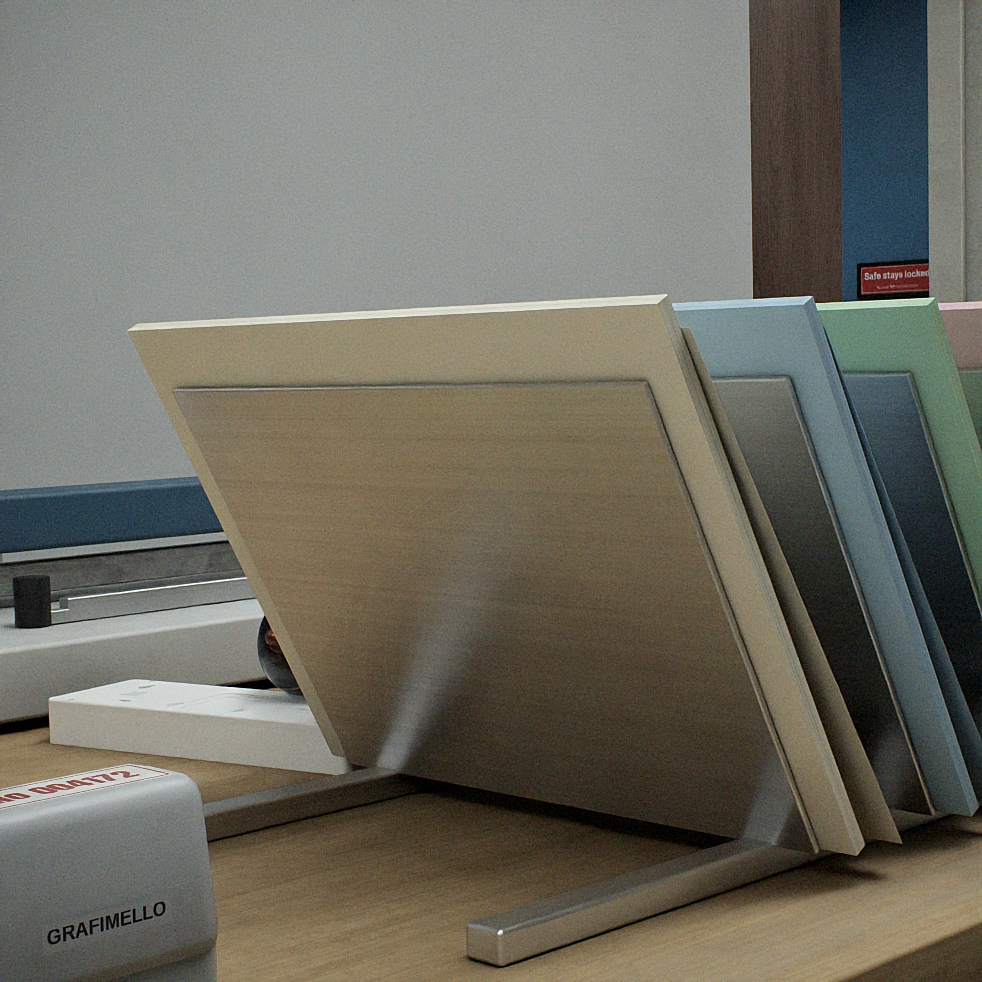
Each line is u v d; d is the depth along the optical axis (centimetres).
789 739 66.3
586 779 74.8
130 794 46.7
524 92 253.0
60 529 118.0
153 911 46.7
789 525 69.9
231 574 134.1
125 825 46.3
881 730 72.8
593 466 64.5
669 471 62.2
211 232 216.9
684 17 276.5
